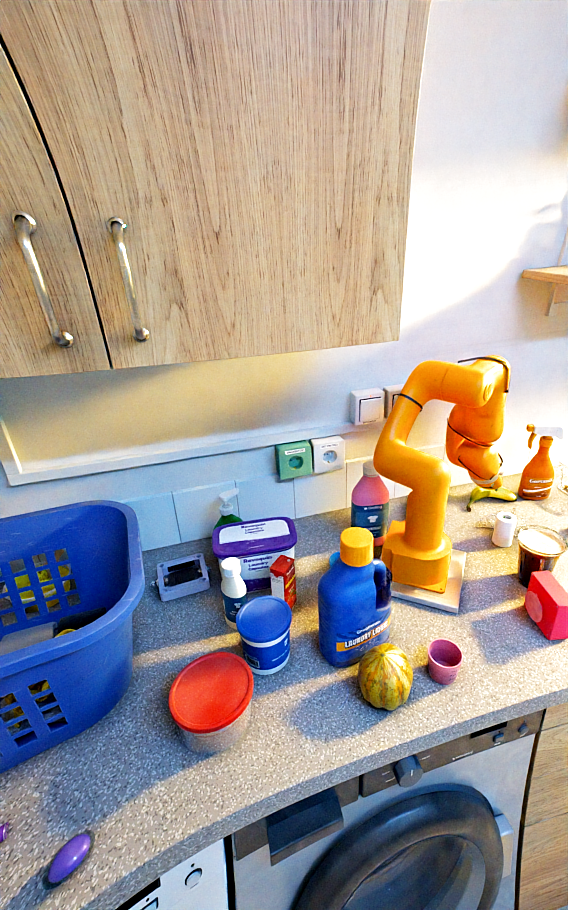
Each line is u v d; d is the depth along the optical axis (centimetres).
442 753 86.9
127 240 59.8
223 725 69.8
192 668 77.9
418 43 61.4
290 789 69.7
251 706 79.8
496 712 79.3
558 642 90.6
